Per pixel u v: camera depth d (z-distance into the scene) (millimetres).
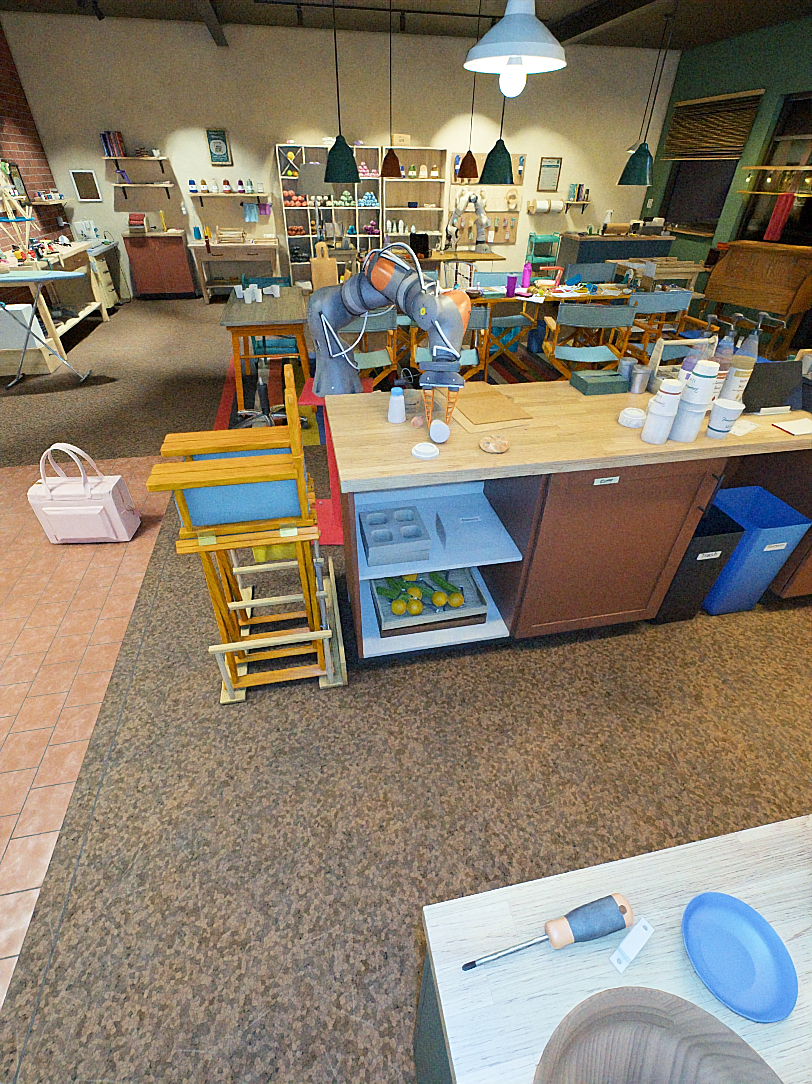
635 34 6208
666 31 6053
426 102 6775
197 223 7081
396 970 1237
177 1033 1142
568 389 1946
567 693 1897
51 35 5747
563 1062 451
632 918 549
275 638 1709
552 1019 503
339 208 7057
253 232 7277
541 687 1918
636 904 582
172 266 7066
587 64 6869
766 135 5930
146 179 6683
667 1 4264
